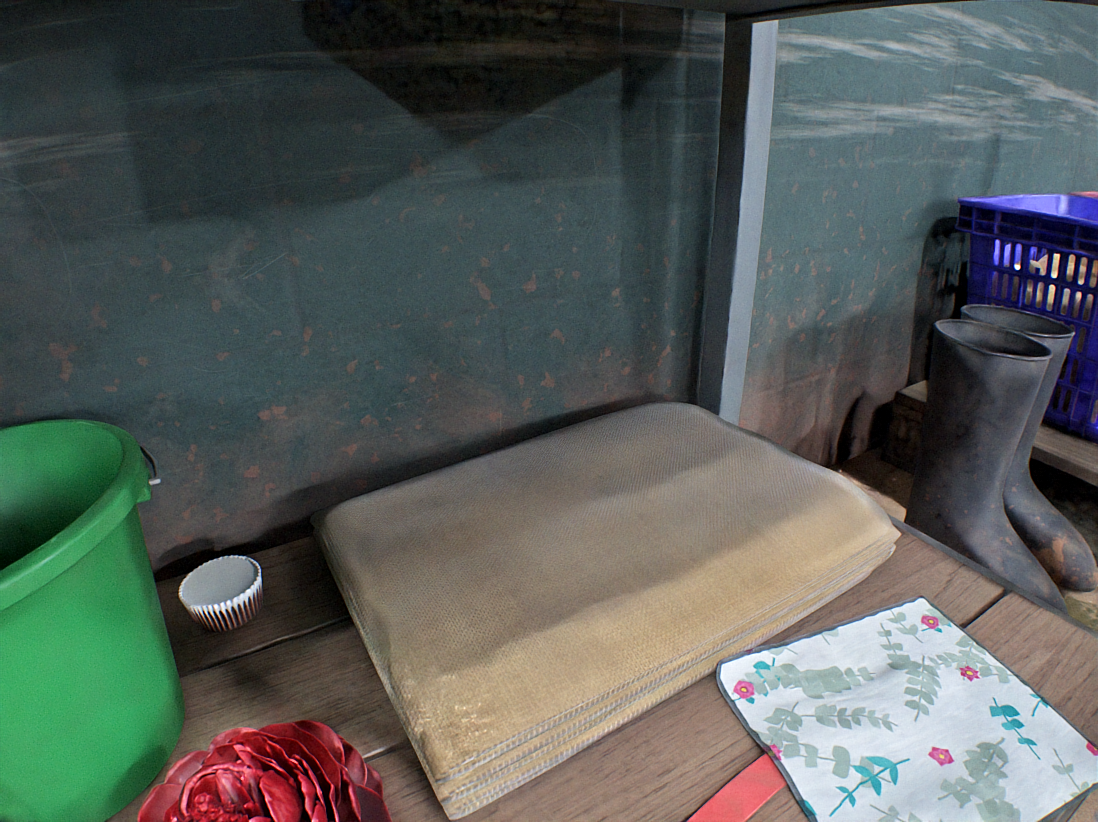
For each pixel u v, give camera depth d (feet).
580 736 1.216
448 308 2.028
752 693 1.347
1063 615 1.557
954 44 2.763
